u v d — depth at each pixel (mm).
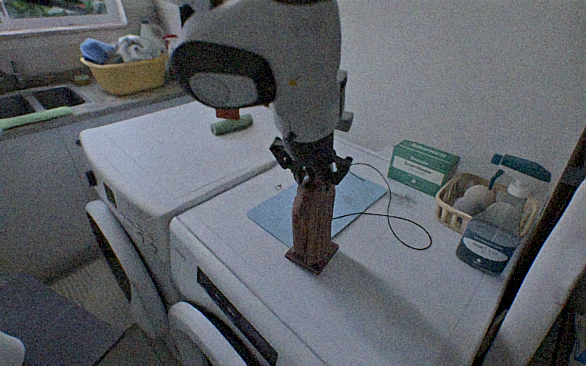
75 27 1824
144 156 1039
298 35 270
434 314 582
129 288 1329
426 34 955
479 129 951
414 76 1031
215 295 659
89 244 1777
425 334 549
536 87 814
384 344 533
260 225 771
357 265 676
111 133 1179
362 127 1261
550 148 843
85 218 1703
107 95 1676
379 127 1203
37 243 1577
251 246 717
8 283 700
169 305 1077
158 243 851
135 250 978
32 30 1708
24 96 1632
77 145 1533
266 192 893
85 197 1659
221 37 287
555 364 715
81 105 1542
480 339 546
